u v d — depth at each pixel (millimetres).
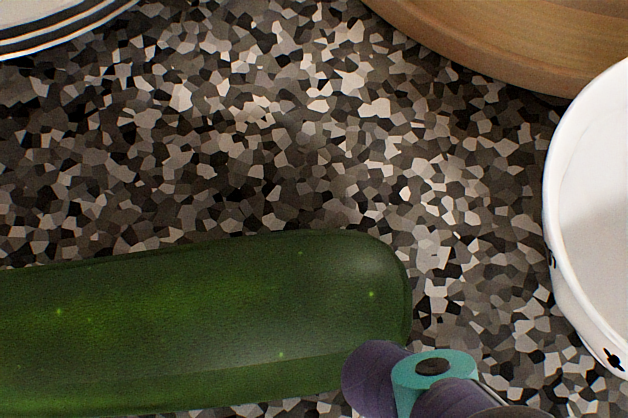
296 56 364
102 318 273
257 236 295
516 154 352
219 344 274
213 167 346
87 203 339
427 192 345
